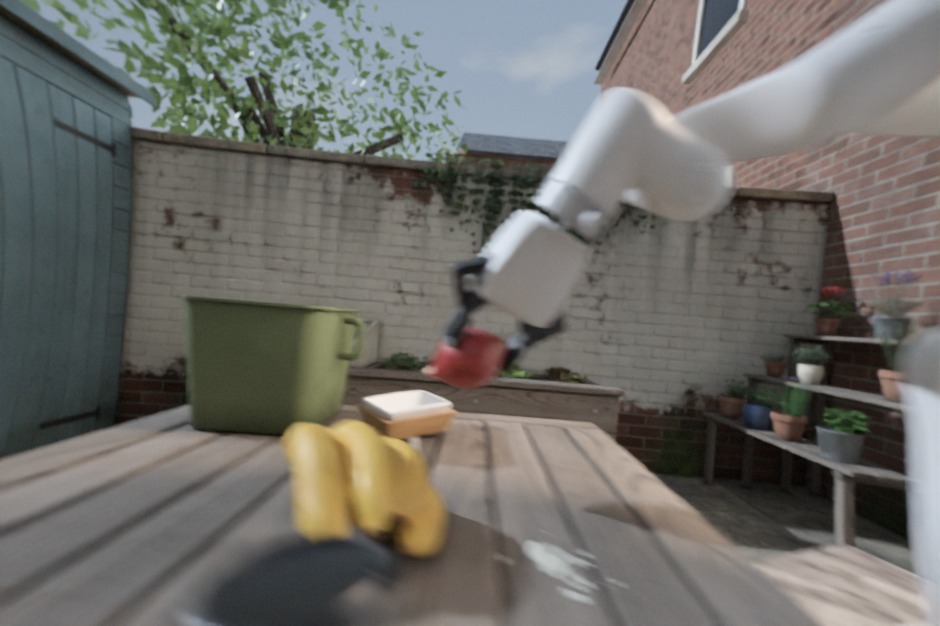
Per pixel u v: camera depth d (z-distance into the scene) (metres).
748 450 3.129
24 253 2.564
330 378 0.797
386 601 0.148
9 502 0.484
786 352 3.303
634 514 0.534
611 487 0.620
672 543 0.460
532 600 0.346
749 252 3.291
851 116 0.496
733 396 3.009
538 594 0.354
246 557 0.166
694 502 2.782
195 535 0.408
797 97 0.497
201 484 0.528
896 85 0.491
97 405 3.016
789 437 2.483
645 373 3.278
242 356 0.704
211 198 3.178
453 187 3.174
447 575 0.369
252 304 0.698
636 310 3.270
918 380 0.509
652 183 0.477
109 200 2.977
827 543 2.434
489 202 3.184
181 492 0.496
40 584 0.357
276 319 0.700
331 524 0.330
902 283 2.758
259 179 3.184
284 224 3.195
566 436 0.855
